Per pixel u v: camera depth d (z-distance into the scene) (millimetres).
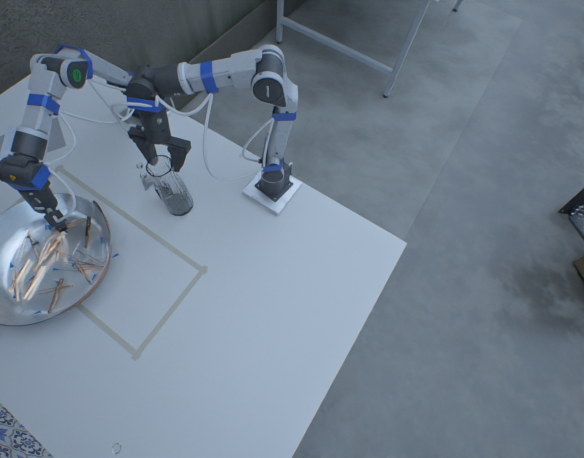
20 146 638
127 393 727
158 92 601
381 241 917
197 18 1921
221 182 981
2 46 1181
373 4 2873
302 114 2254
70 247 870
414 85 2432
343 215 948
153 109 597
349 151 2128
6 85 1263
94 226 897
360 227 934
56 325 784
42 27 1260
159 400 724
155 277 846
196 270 859
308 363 770
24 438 659
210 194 962
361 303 838
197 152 1027
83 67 708
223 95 2306
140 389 732
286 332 799
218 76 567
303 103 2301
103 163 996
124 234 895
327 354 781
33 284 816
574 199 1888
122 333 782
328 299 839
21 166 641
